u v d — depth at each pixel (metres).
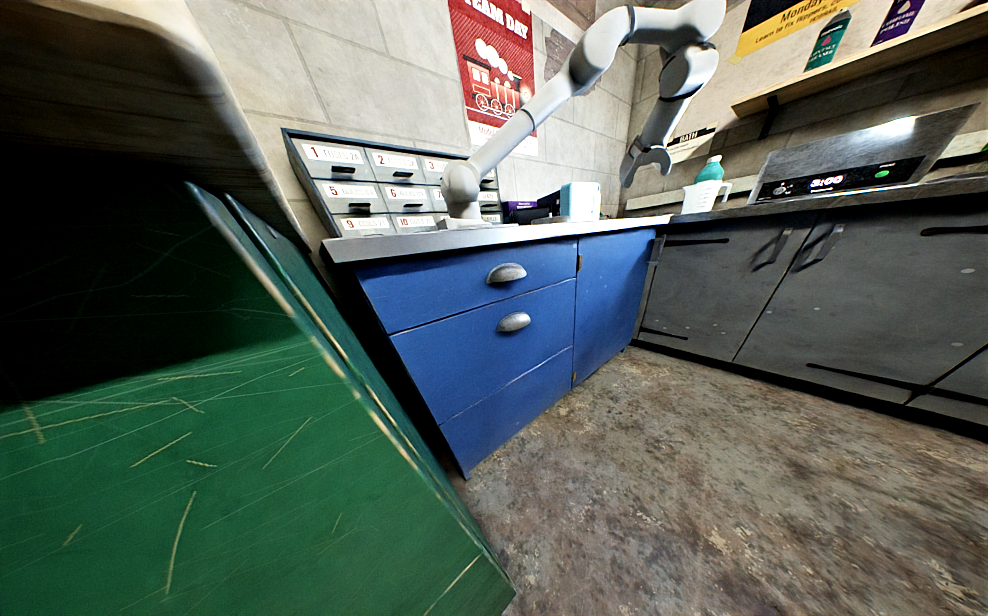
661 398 0.832
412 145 0.618
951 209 0.462
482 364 0.460
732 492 0.527
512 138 0.381
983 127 0.636
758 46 0.828
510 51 0.692
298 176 0.474
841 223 0.563
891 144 0.545
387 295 0.293
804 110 0.820
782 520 0.470
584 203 0.570
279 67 0.436
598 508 0.525
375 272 0.274
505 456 0.675
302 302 0.074
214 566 0.068
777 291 0.699
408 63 0.554
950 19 0.532
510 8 0.651
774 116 0.869
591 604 0.391
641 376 0.965
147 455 0.051
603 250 0.615
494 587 0.269
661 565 0.427
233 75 0.408
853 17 0.692
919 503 0.473
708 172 0.834
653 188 1.249
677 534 0.467
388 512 0.108
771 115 0.871
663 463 0.607
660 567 0.425
